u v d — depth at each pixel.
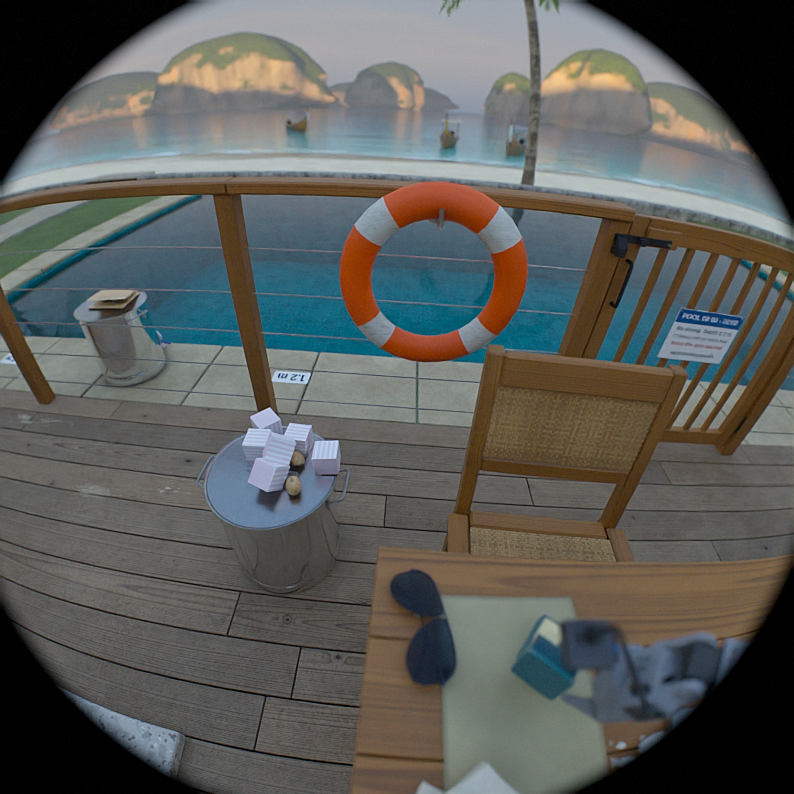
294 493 0.985
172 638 1.050
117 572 1.191
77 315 1.756
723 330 1.344
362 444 1.718
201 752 0.823
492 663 0.420
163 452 1.627
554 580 0.505
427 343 1.332
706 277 1.229
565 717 0.371
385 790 0.320
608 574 0.510
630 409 0.761
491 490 1.545
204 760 0.808
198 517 1.387
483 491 1.540
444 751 0.349
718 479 1.609
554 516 1.455
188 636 1.060
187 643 1.044
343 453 1.671
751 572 0.498
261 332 1.516
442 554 0.533
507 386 0.761
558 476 0.856
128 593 1.141
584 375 0.730
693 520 1.437
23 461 1.523
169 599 1.141
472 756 0.344
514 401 0.782
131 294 1.882
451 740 0.357
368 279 1.209
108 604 1.104
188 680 0.967
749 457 1.721
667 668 0.253
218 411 1.852
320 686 0.985
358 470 1.600
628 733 0.351
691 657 0.236
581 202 1.098
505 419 0.804
